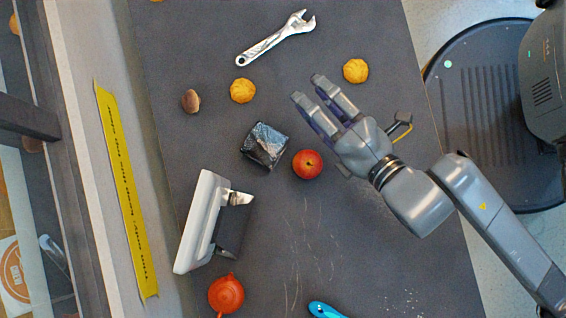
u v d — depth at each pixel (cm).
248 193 157.5
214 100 159.7
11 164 118.5
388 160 106.6
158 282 147.4
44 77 116.8
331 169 157.4
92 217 119.0
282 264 155.8
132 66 176.7
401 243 155.4
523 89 157.4
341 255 155.6
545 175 204.9
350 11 160.4
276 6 161.1
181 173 158.4
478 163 205.7
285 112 158.9
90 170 119.7
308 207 156.8
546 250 228.7
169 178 158.4
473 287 154.0
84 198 118.2
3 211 155.0
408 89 158.4
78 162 119.9
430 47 235.9
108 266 118.2
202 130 159.2
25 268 116.8
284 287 155.4
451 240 155.1
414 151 157.1
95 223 118.9
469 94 207.8
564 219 229.3
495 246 105.7
